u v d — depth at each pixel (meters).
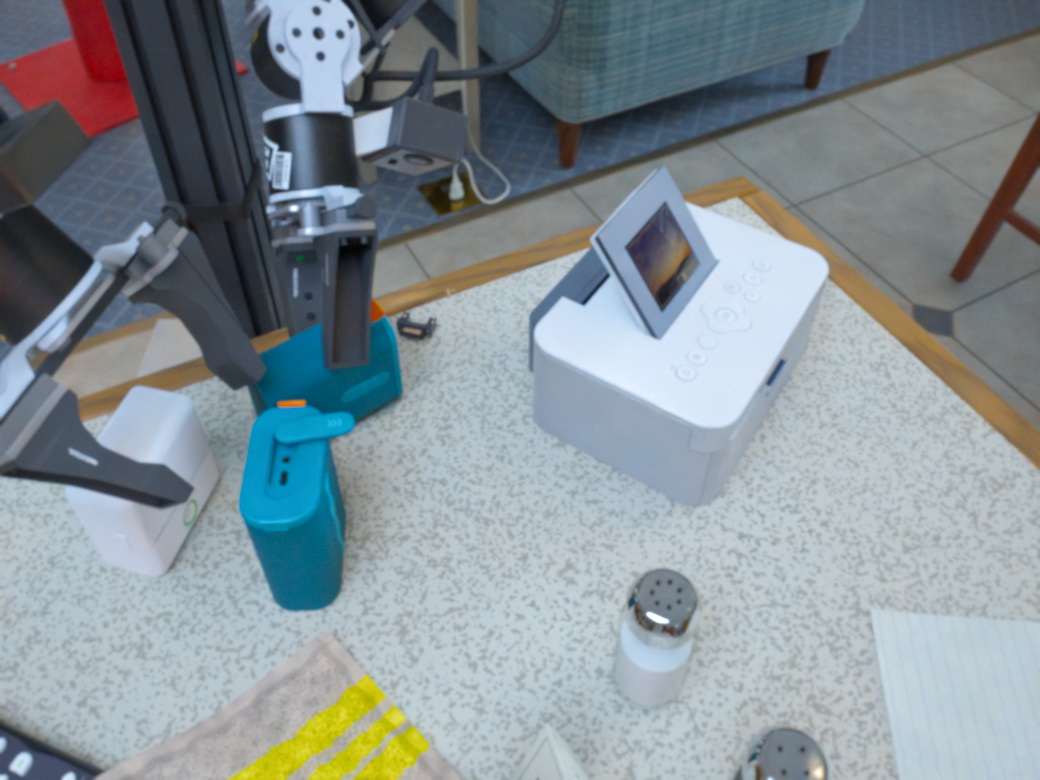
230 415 0.606
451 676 0.473
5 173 0.338
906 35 2.511
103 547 0.501
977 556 0.513
